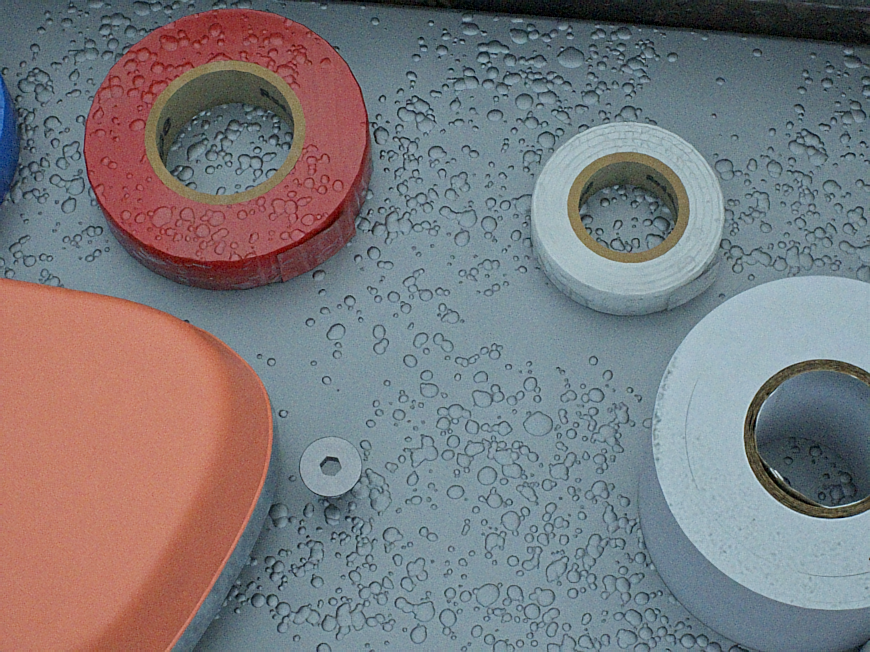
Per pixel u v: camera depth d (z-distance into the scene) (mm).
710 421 468
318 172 530
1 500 458
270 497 497
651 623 501
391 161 552
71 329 474
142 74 543
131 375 469
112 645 452
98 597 449
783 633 476
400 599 505
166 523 456
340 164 531
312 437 522
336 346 532
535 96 559
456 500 515
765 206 544
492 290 537
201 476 461
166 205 528
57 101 562
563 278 527
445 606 504
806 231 541
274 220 525
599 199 546
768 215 543
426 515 513
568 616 502
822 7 558
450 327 533
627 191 547
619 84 560
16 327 474
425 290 537
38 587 450
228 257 522
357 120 536
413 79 562
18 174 554
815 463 516
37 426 464
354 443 521
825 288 481
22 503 457
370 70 563
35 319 475
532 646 500
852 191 545
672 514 461
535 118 556
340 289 538
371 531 512
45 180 553
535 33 567
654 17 573
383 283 538
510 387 526
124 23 571
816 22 565
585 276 522
